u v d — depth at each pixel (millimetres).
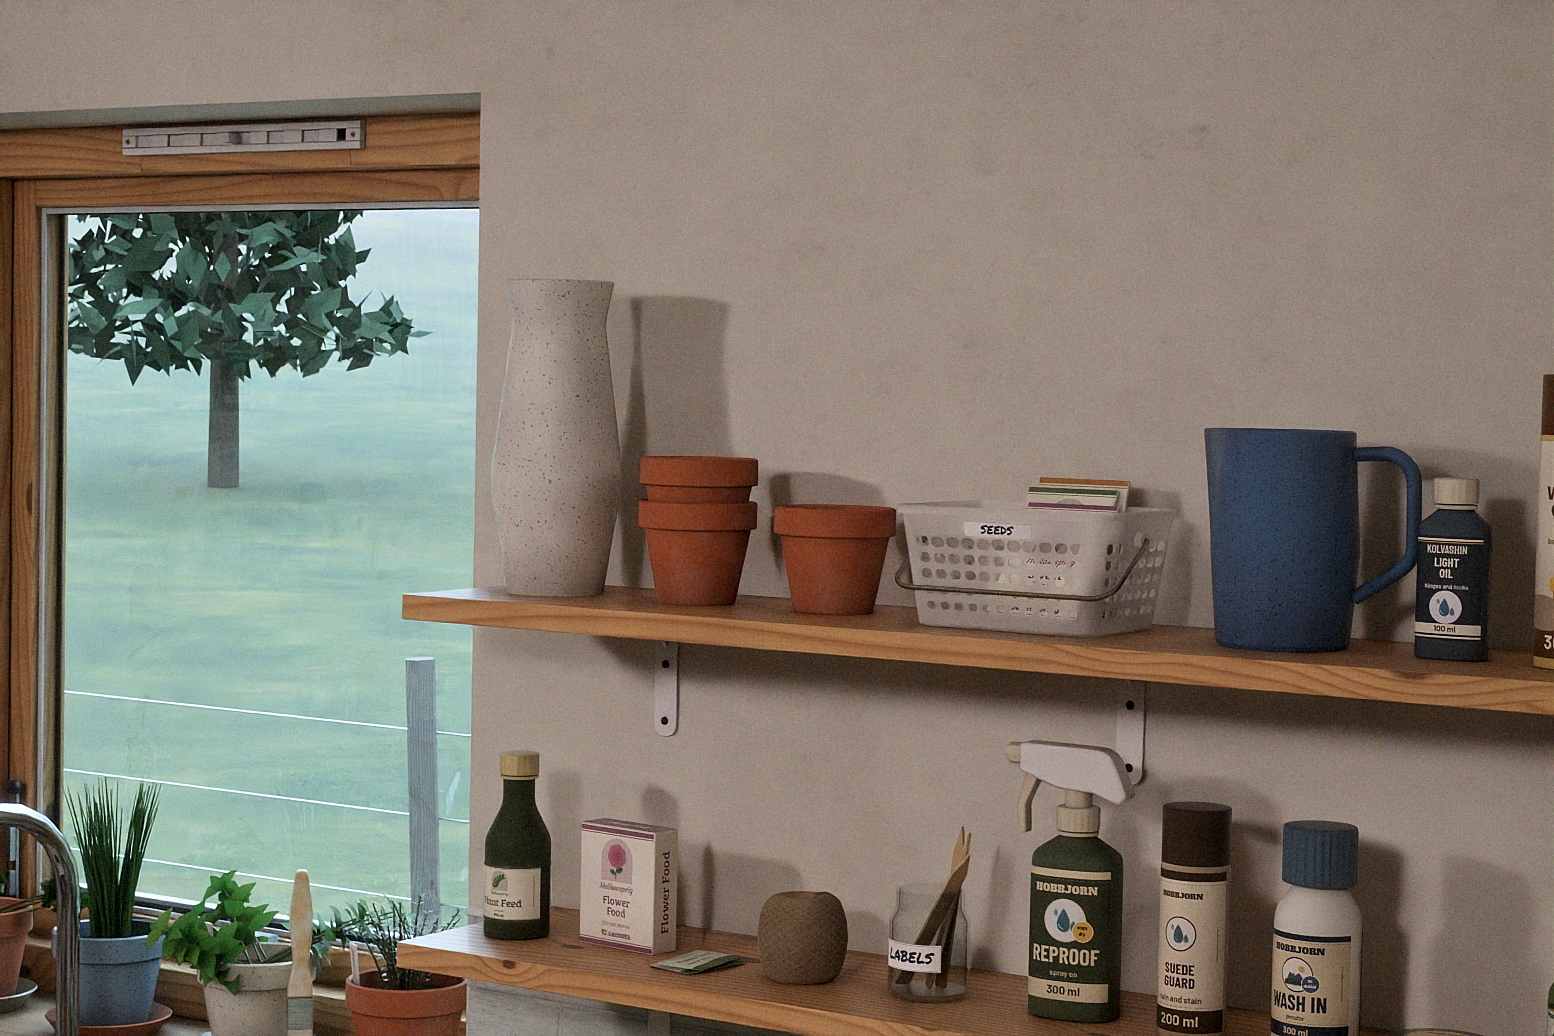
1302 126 2265
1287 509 2112
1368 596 2141
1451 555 2080
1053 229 2386
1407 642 2226
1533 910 2185
